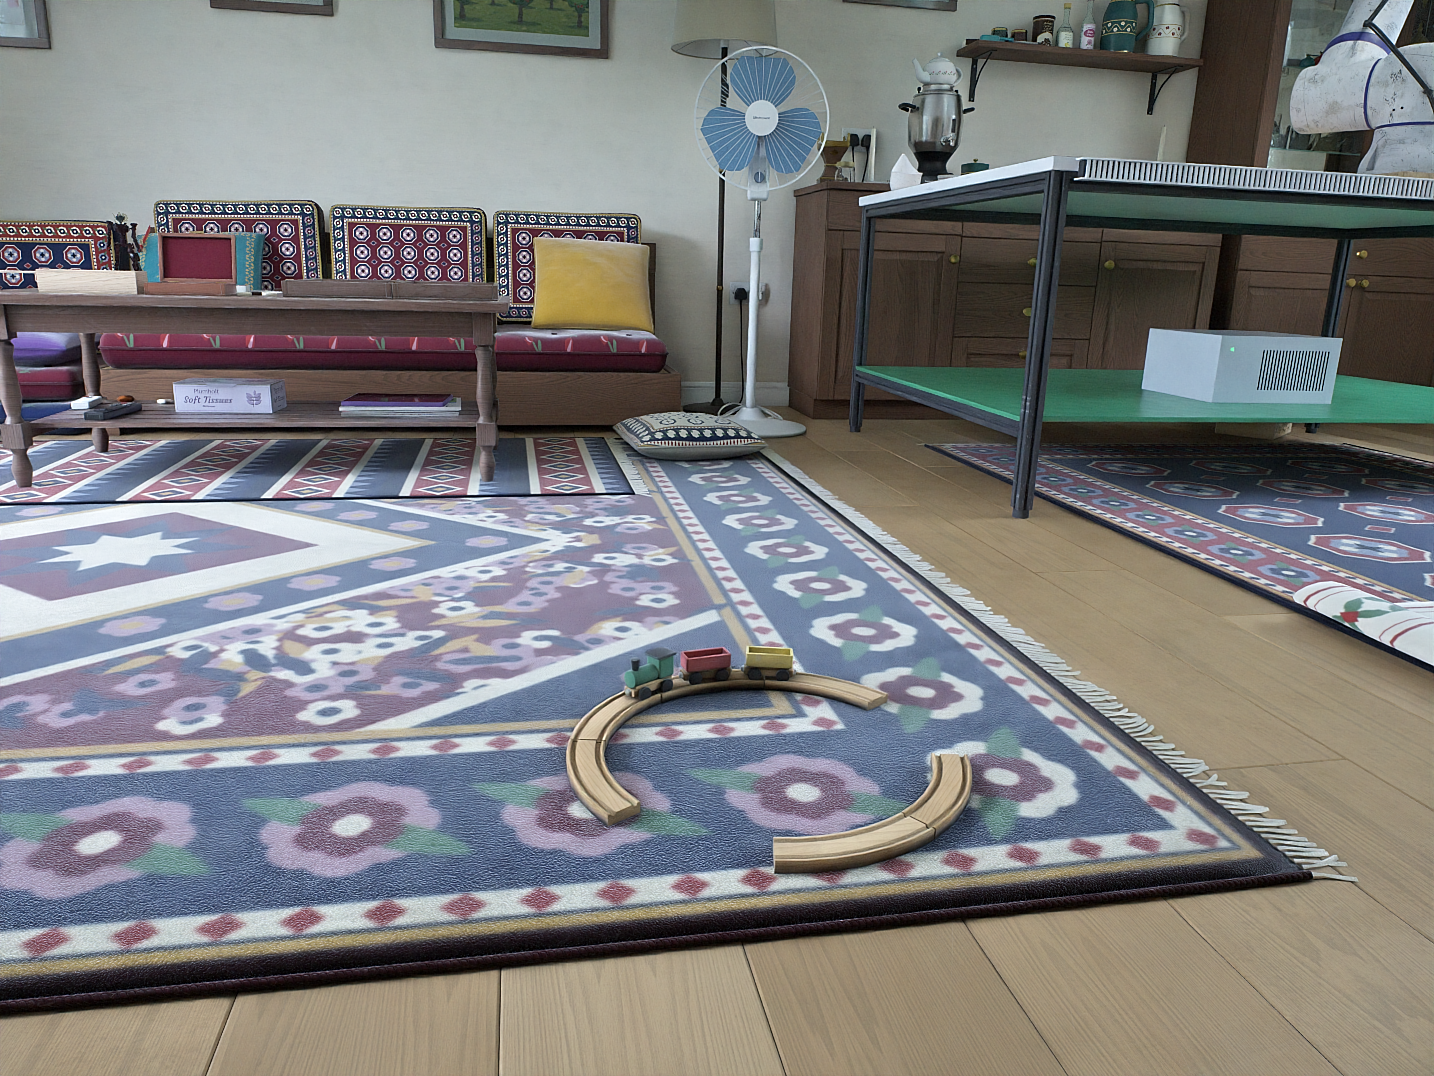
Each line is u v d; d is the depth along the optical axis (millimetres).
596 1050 680
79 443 2737
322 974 732
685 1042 689
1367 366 4082
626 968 761
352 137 3525
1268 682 1353
